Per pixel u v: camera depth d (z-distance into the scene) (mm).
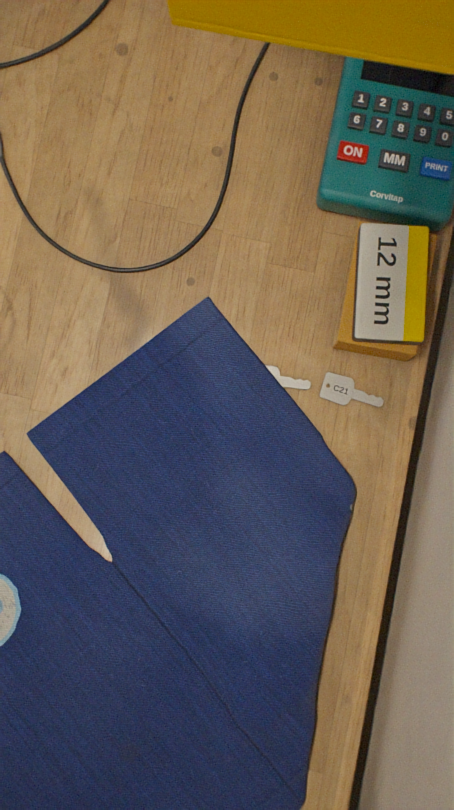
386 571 640
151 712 626
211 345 657
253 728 612
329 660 633
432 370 728
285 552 624
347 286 630
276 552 627
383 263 612
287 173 676
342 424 653
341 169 639
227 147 678
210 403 651
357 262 618
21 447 651
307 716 612
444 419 646
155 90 683
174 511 642
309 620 611
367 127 642
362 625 636
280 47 687
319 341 660
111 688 628
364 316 608
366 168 639
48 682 628
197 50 687
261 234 670
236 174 676
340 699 630
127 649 631
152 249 668
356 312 609
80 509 645
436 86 645
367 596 638
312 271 667
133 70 685
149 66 685
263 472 645
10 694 627
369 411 654
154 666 629
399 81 646
